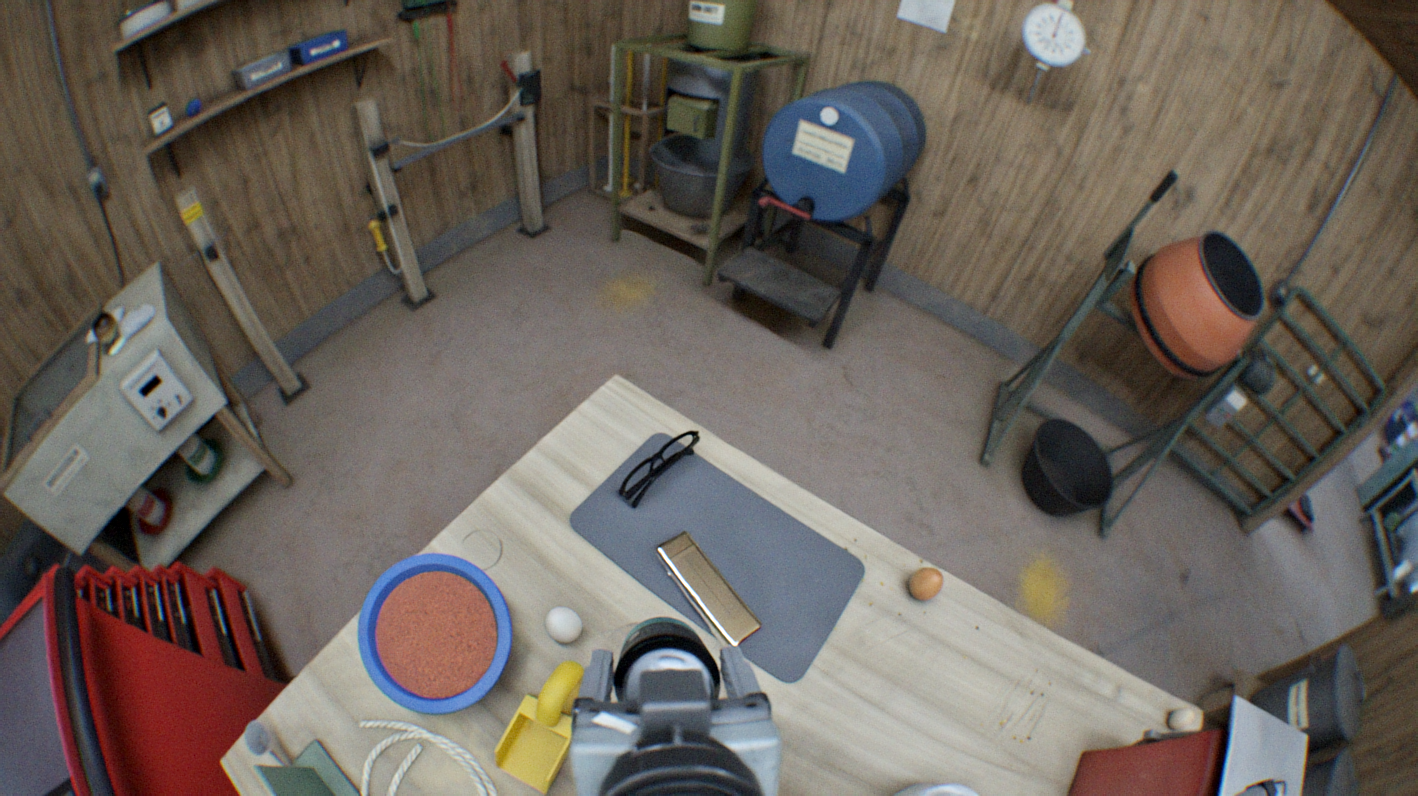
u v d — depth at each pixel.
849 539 0.629
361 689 0.403
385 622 0.416
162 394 0.737
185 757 0.284
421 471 1.477
